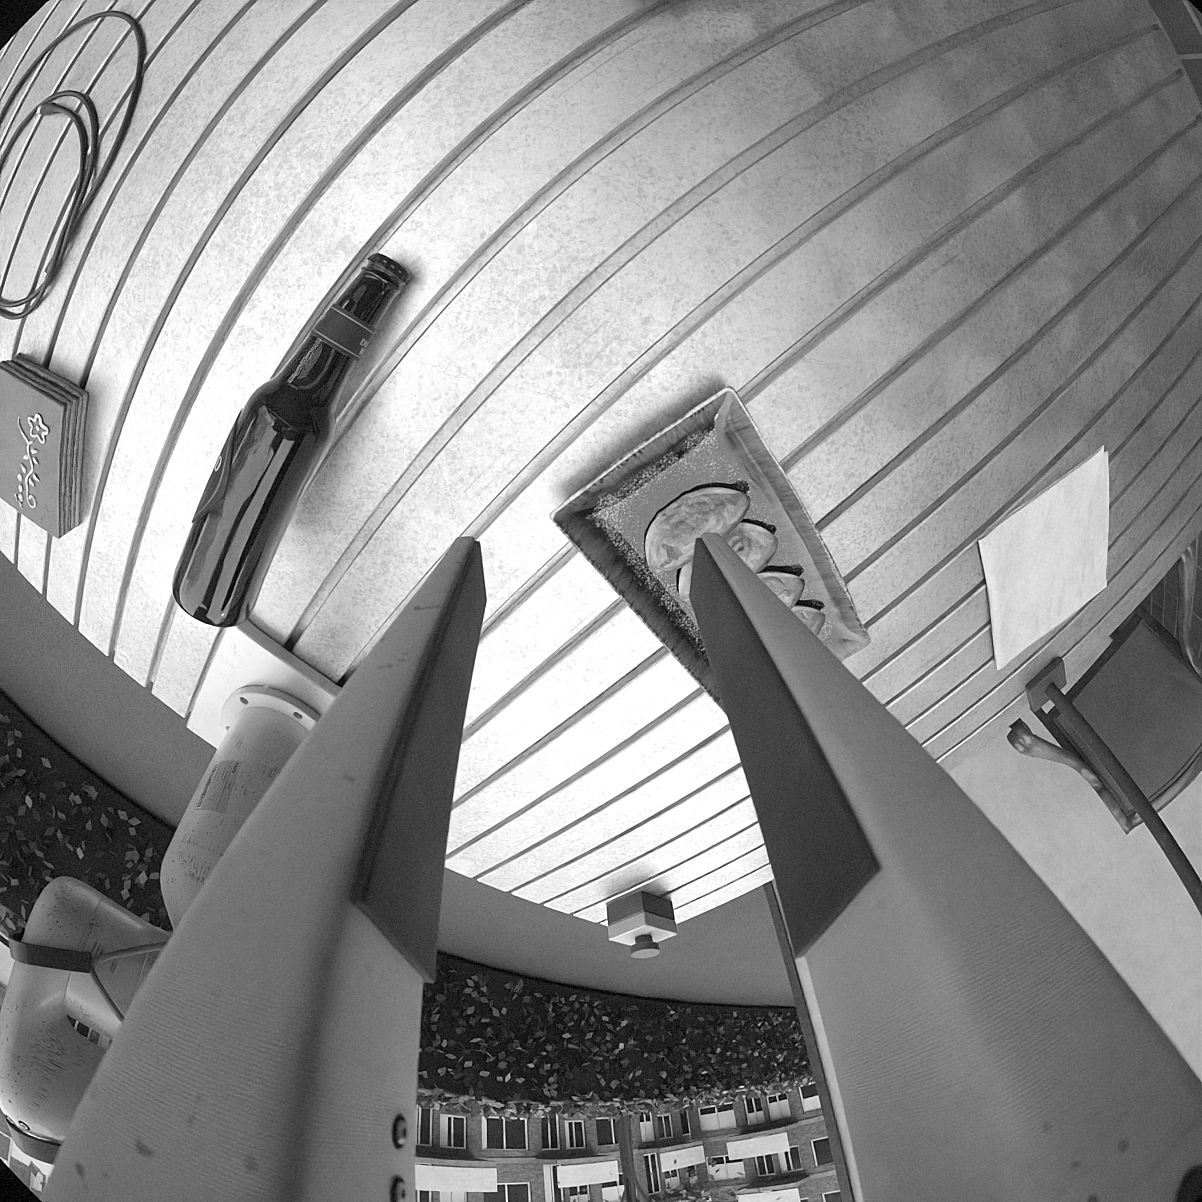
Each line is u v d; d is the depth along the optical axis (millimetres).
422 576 346
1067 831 1216
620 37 167
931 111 184
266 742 344
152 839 1721
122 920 172
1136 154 159
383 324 252
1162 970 647
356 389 271
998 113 175
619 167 216
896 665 437
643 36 166
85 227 156
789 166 217
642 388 291
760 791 62
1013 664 461
